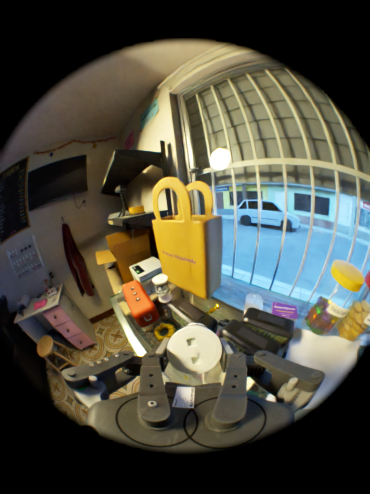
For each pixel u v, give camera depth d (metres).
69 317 0.609
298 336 0.142
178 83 0.214
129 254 0.726
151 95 0.361
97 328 1.033
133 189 0.970
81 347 0.639
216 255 0.341
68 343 0.647
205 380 0.113
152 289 0.656
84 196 0.875
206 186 0.348
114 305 0.358
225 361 0.060
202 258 0.302
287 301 0.270
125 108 0.464
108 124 0.600
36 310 0.339
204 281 0.327
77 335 0.635
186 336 0.083
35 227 0.508
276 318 0.170
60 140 0.387
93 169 0.848
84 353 0.628
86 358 0.579
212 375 0.132
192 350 0.075
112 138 0.840
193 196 0.587
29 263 0.466
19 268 0.341
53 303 0.496
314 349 0.082
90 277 1.071
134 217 0.472
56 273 0.751
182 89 0.268
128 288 0.342
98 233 1.082
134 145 0.735
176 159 0.493
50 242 0.678
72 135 0.450
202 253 0.297
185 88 0.256
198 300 0.760
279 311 0.234
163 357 0.066
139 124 0.588
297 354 0.103
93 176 0.877
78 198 0.831
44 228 0.601
